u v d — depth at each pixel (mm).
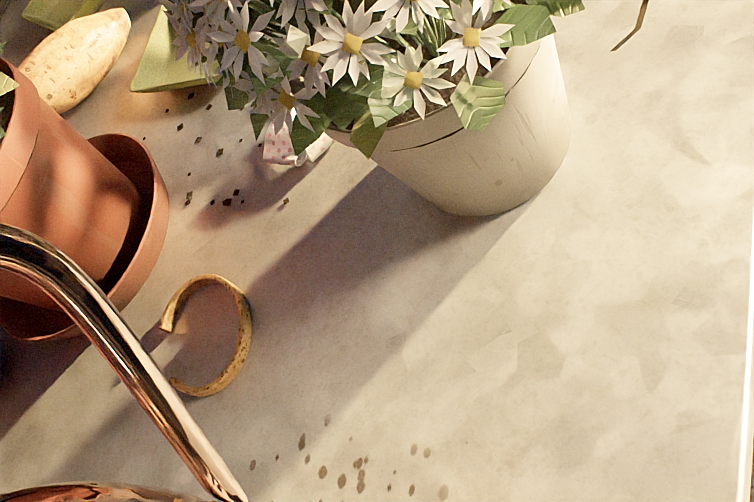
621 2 355
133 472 376
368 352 339
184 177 457
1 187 350
